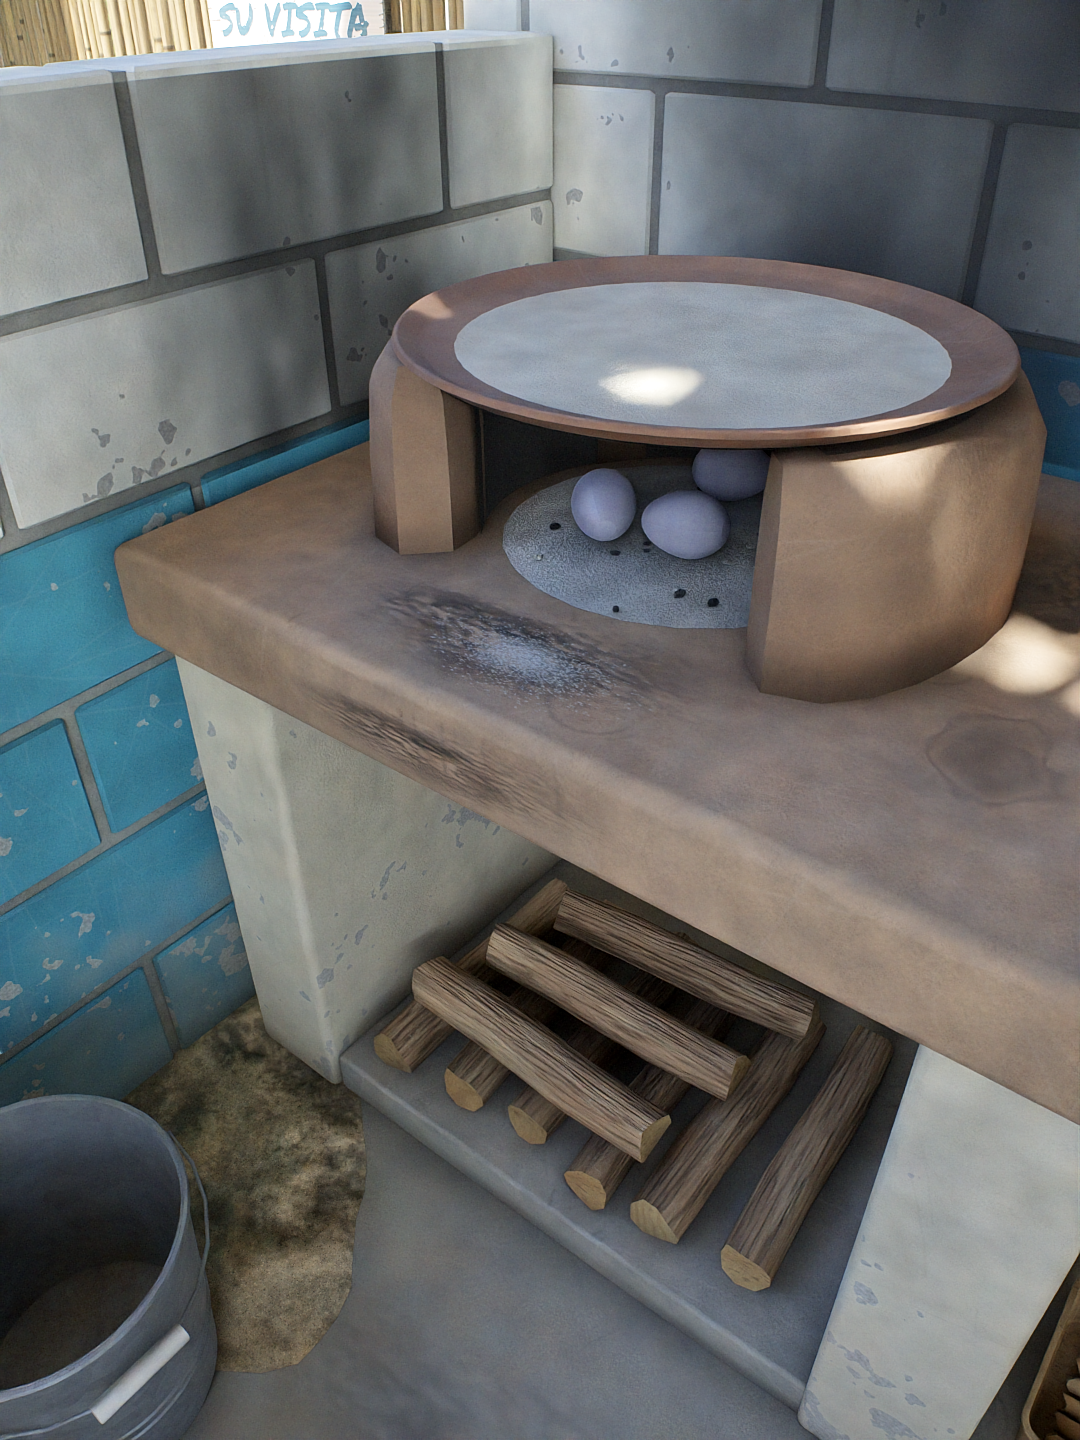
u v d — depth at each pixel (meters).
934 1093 0.703
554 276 1.062
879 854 0.654
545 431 1.090
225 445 1.115
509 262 1.360
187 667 1.073
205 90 0.952
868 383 0.818
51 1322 1.113
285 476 1.127
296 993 1.289
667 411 0.766
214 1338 1.081
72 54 2.169
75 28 2.129
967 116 1.044
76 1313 1.121
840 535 0.714
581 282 1.059
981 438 0.750
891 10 1.040
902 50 1.051
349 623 0.879
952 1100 0.696
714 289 1.047
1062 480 1.118
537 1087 1.195
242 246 1.043
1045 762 0.727
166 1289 0.905
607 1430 1.036
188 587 0.944
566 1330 1.116
